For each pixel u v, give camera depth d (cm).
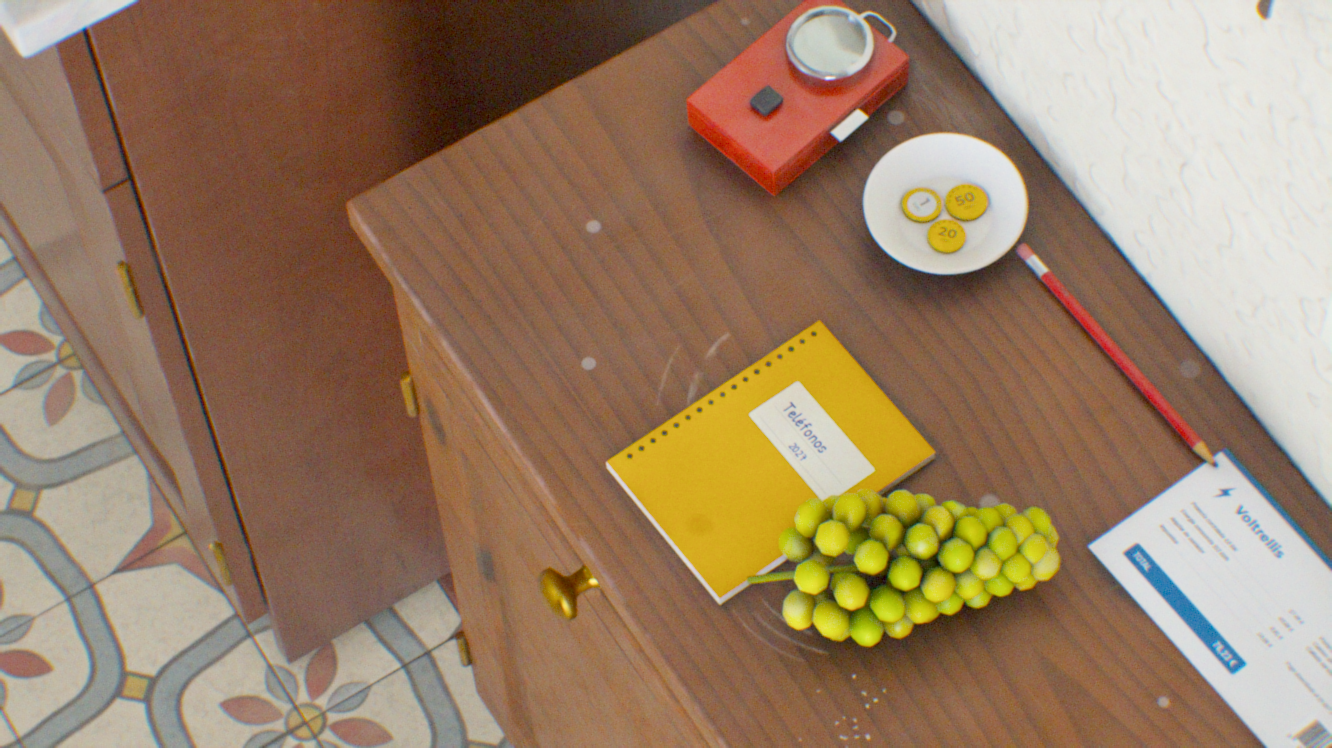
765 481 188.1
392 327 241.7
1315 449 185.3
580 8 224.2
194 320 226.6
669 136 200.3
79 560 277.6
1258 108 170.6
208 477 243.7
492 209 198.2
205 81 207.2
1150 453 189.0
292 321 233.6
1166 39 176.2
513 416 191.4
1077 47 186.9
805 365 191.6
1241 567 185.2
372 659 272.5
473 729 269.2
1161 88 179.8
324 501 255.3
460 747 268.5
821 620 180.1
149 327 224.8
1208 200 181.6
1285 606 184.0
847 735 181.2
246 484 246.8
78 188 219.9
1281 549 185.7
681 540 186.4
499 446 204.9
